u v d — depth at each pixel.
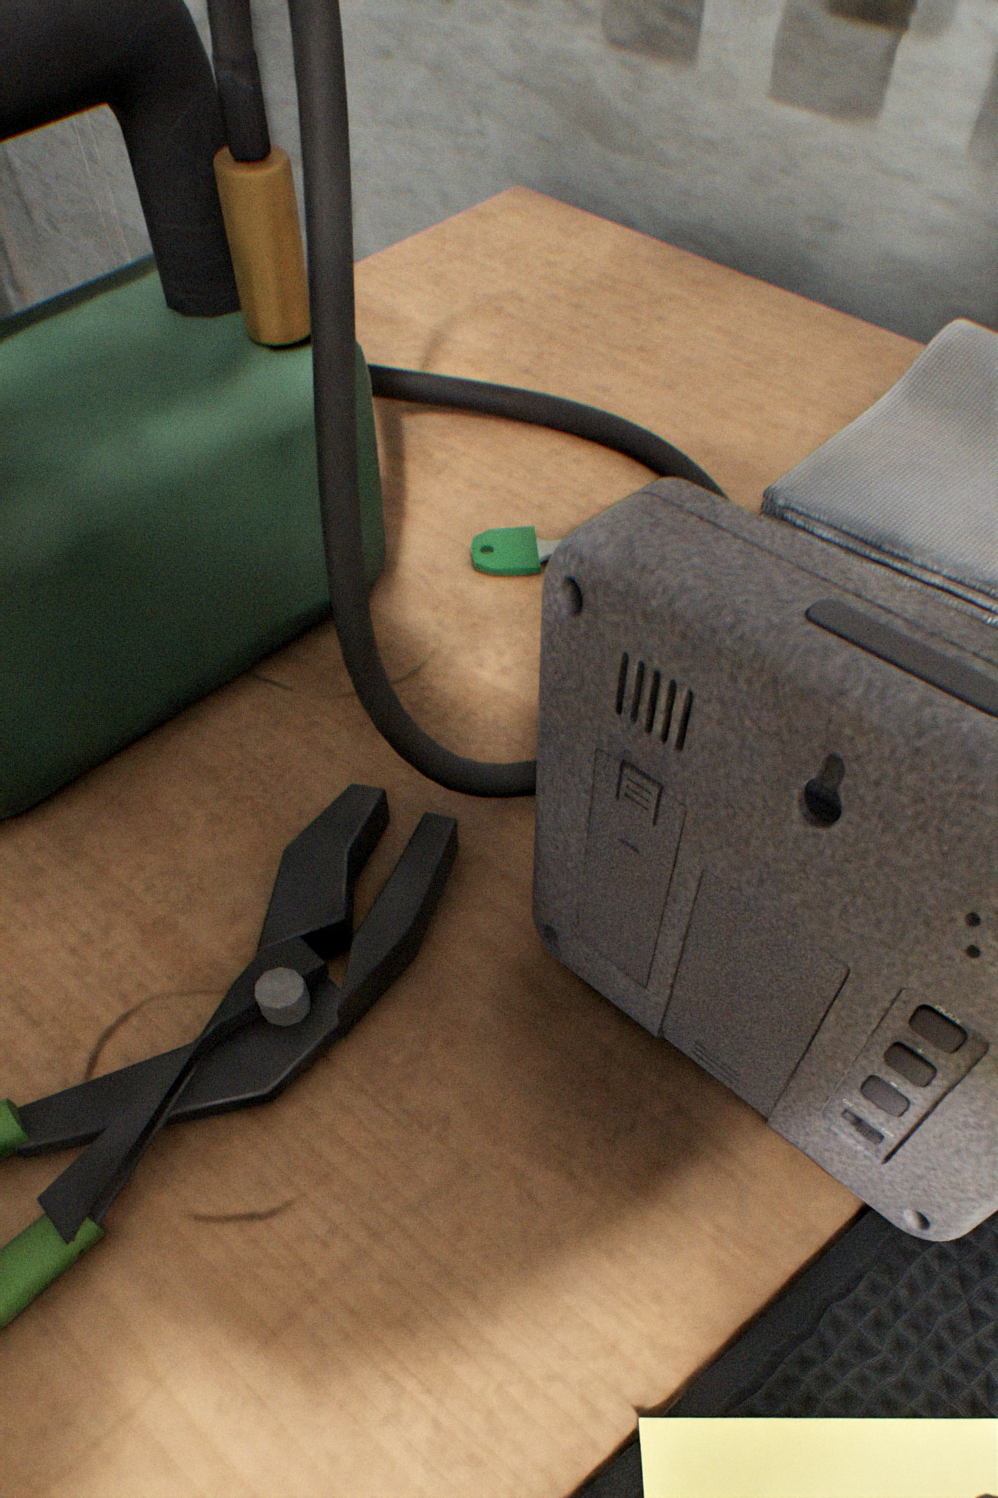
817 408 0.331
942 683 0.114
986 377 0.306
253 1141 0.205
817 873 0.140
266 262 0.205
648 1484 0.168
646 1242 0.193
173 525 0.220
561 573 0.140
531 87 0.399
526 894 0.235
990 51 0.296
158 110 0.193
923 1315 0.181
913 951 0.135
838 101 0.330
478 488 0.313
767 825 0.141
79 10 0.173
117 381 0.214
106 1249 0.194
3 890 0.238
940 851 0.121
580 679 0.152
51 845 0.245
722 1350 0.182
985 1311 0.181
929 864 0.123
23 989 0.224
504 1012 0.219
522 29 0.387
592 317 0.363
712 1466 0.169
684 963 0.182
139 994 0.223
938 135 0.318
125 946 0.229
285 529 0.243
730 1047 0.189
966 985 0.132
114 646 0.229
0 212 0.728
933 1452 0.169
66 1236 0.181
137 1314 0.188
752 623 0.123
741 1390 0.175
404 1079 0.211
